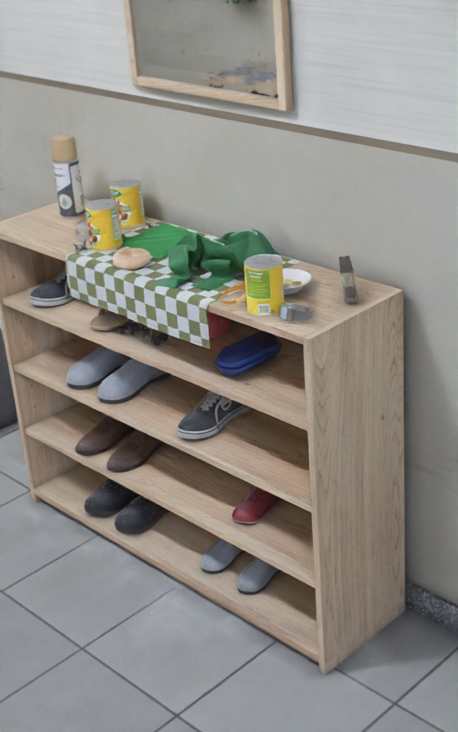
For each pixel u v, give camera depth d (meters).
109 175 2.937
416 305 2.343
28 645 2.668
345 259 2.318
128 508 2.992
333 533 2.381
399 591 2.643
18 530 3.099
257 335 2.483
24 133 3.147
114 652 2.625
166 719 2.422
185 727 2.397
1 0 2.998
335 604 2.461
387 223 2.319
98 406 2.794
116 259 2.531
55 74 2.946
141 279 2.468
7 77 3.108
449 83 2.089
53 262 3.033
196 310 2.349
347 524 2.410
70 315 2.814
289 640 2.557
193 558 2.852
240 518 2.613
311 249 2.504
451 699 2.416
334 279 2.399
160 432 2.651
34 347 3.064
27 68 3.025
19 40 3.005
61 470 3.254
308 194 2.450
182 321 2.395
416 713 2.387
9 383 3.580
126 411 2.755
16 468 3.394
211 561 2.784
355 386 2.295
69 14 2.814
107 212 2.606
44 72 2.977
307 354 2.165
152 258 2.582
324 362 2.199
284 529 2.602
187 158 2.692
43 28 2.911
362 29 2.186
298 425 2.270
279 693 2.468
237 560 2.831
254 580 2.704
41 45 2.944
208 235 2.691
